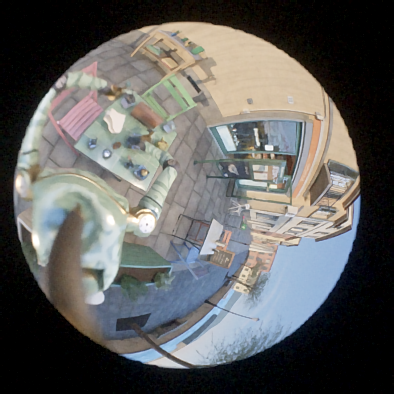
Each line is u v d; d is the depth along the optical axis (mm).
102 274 156
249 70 686
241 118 1817
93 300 379
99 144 442
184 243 2253
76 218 105
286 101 823
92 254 134
